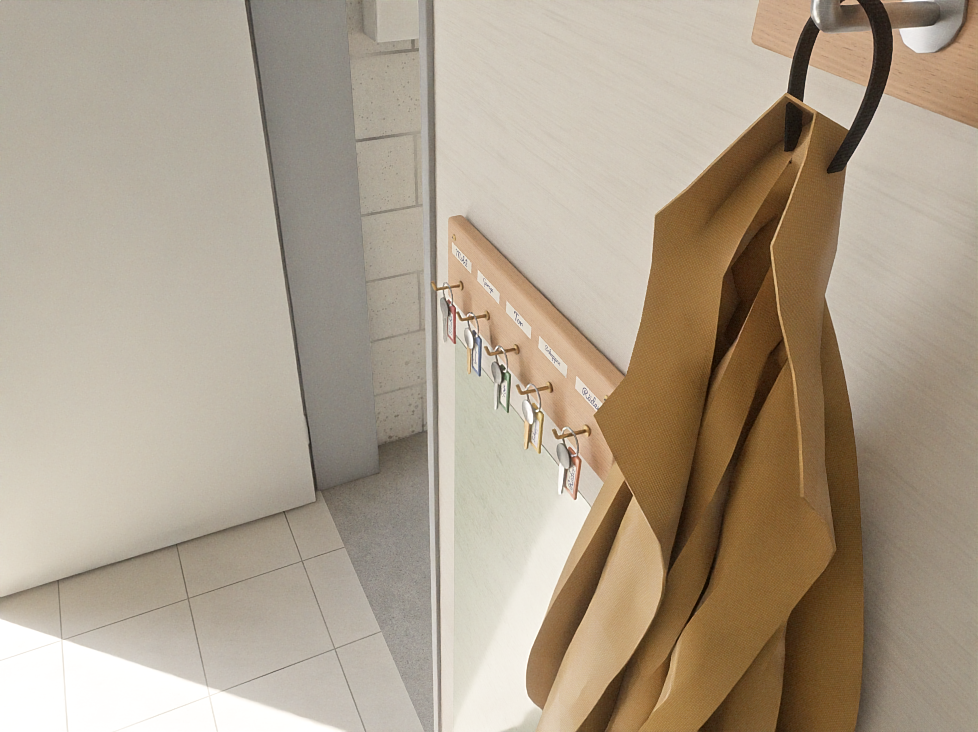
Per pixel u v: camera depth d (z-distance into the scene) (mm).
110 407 1876
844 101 389
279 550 2201
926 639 423
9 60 1413
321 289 2006
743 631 425
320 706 1837
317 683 1883
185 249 1744
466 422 1015
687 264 386
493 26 697
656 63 510
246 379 1997
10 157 1498
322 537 2243
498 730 1227
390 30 1749
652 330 390
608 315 638
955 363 368
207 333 1880
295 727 1795
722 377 380
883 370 406
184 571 2136
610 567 479
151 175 1627
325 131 1785
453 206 882
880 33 289
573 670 537
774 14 390
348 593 2092
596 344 667
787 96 329
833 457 404
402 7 1733
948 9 309
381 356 2363
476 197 819
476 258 806
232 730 1786
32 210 1566
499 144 742
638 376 393
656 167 536
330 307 2047
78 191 1583
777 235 324
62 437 1865
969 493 378
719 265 377
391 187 2070
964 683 407
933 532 402
